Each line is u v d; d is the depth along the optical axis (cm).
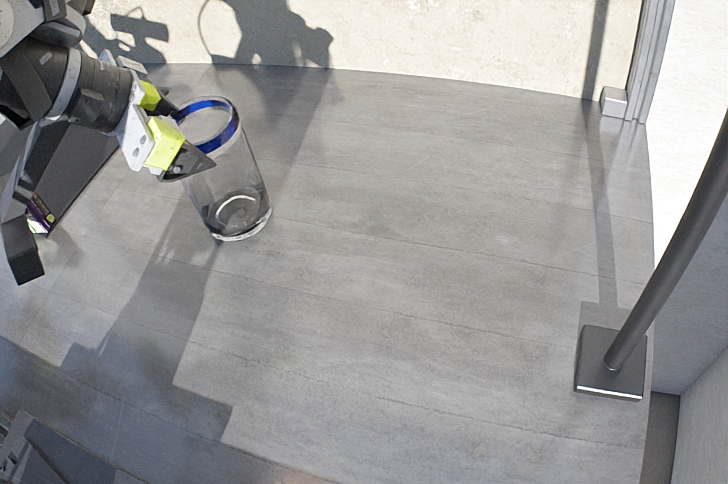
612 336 40.5
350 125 62.2
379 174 56.6
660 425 118.9
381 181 55.9
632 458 35.0
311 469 38.3
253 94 69.0
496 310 44.9
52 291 52.3
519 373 41.0
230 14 67.3
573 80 59.4
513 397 39.9
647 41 48.3
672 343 103.7
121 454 40.1
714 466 85.6
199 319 48.0
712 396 99.0
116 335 47.8
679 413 118.3
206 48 73.8
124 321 48.7
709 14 47.8
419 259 49.2
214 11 67.5
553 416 38.4
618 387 37.7
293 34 67.4
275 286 49.3
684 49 53.2
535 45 57.5
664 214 76.0
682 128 62.4
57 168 65.4
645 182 51.6
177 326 47.7
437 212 52.4
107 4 70.8
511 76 62.3
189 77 74.5
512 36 57.6
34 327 49.5
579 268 46.3
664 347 106.0
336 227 52.8
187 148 38.2
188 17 69.6
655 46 48.9
